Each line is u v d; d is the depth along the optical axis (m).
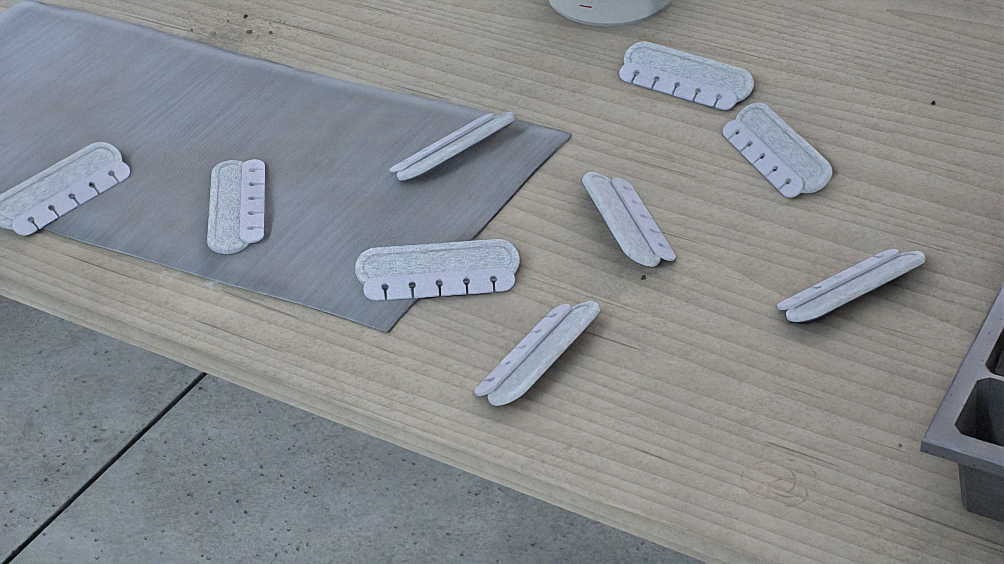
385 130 1.253
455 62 1.328
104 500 1.264
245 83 1.315
